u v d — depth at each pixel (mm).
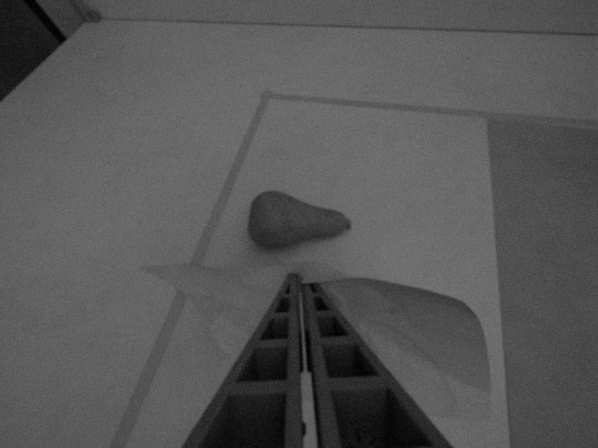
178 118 428
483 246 287
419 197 322
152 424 237
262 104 426
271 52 493
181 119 427
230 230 323
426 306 99
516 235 288
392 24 490
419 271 280
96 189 373
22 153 422
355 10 484
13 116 470
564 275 265
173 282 199
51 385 259
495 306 258
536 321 248
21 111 474
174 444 229
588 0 401
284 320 77
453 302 74
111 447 232
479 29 466
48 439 239
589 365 229
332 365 64
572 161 326
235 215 333
